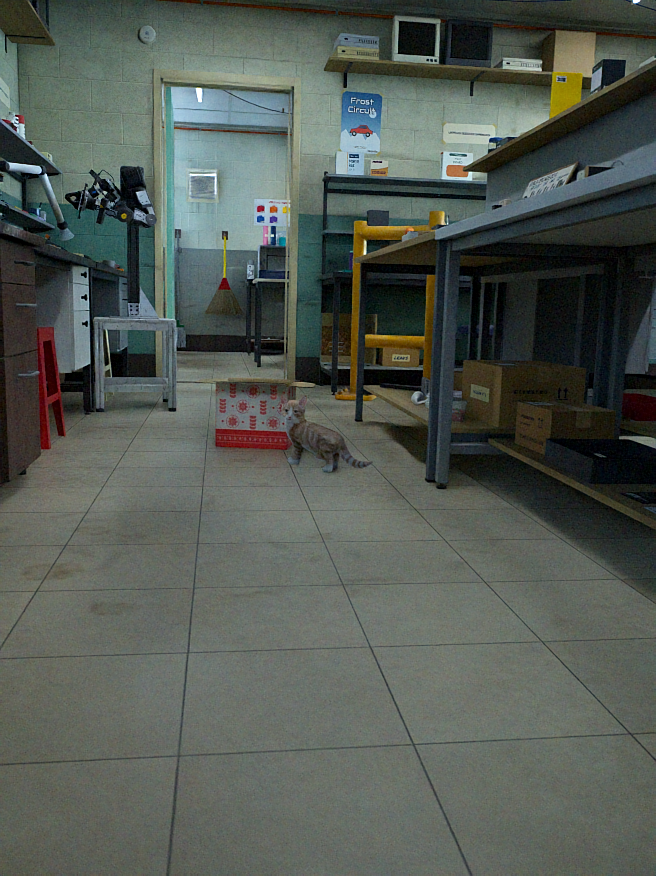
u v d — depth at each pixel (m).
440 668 1.251
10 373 2.204
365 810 0.891
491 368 2.680
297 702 1.131
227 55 5.331
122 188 4.032
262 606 1.488
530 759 1.002
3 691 1.139
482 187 5.593
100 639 1.324
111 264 4.841
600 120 2.743
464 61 5.288
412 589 1.601
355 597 1.548
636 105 2.506
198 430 3.544
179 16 5.252
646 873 0.803
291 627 1.395
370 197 5.611
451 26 5.242
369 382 5.831
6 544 1.822
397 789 0.932
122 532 1.942
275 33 5.348
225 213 9.263
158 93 5.300
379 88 5.496
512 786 0.944
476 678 1.220
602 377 2.619
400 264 3.867
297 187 5.519
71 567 1.677
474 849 0.832
